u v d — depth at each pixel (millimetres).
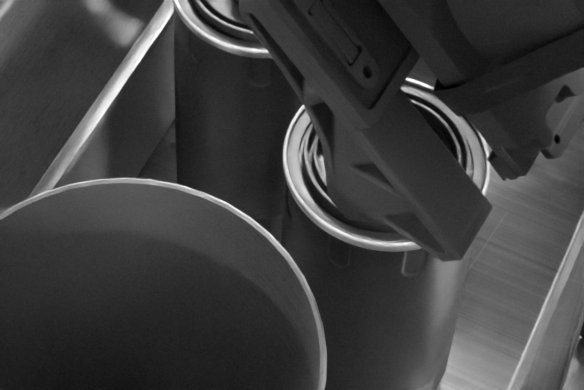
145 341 593
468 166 587
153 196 534
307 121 605
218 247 540
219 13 633
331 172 525
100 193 534
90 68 786
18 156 755
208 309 567
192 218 536
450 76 450
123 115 693
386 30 456
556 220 732
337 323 615
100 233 549
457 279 610
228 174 684
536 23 422
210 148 678
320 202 585
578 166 750
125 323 586
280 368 550
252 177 682
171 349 593
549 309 729
